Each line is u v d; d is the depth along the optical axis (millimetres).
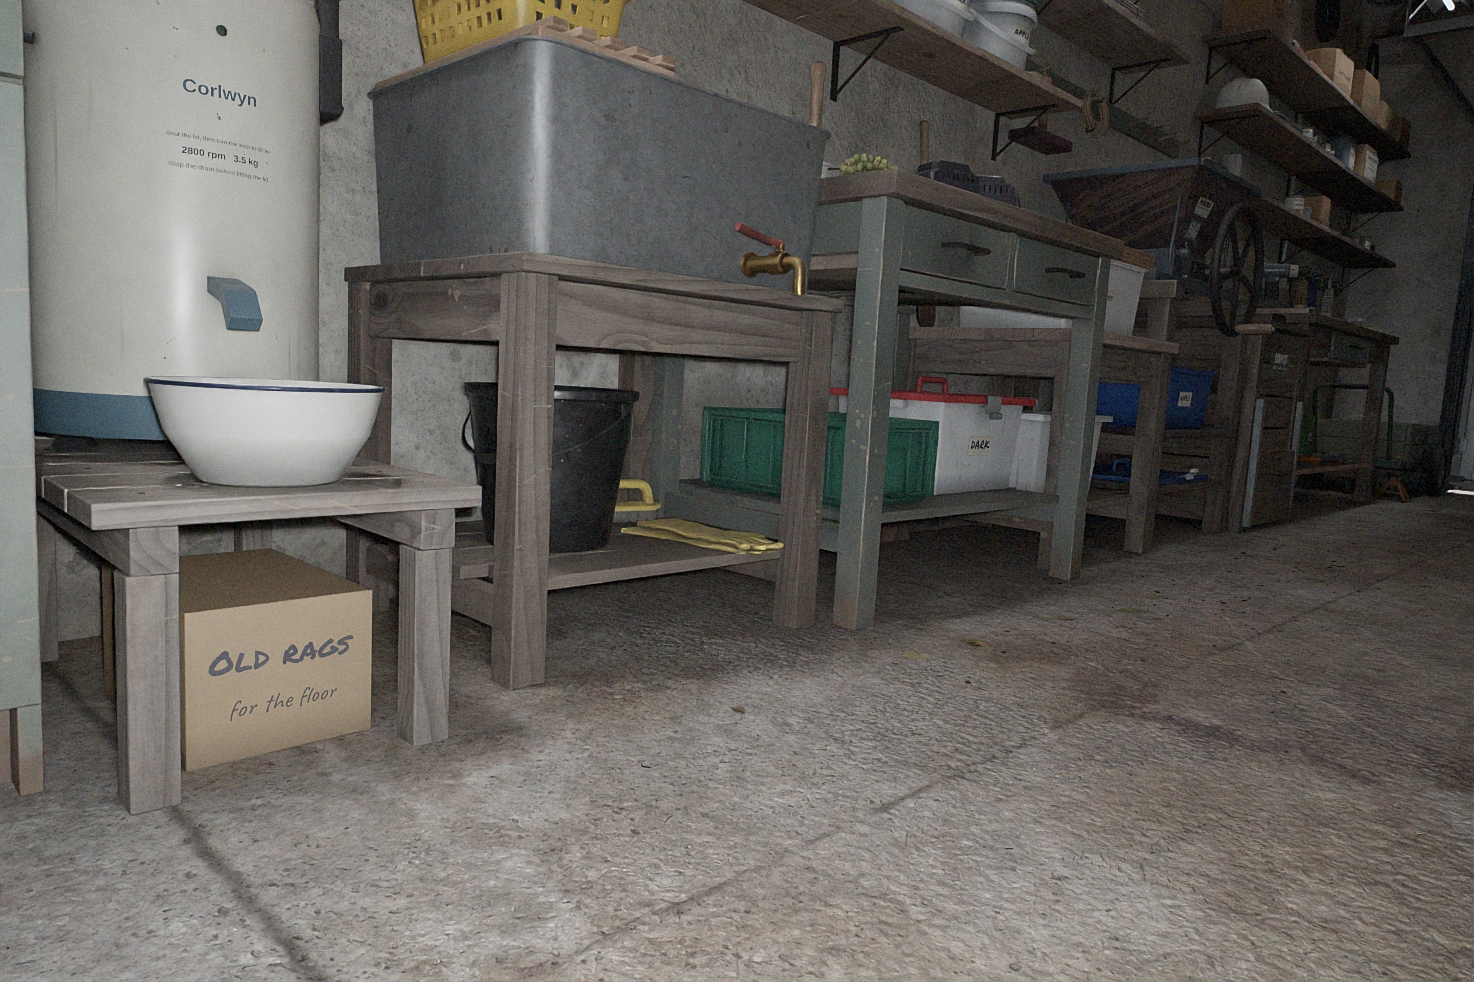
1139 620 1939
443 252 1446
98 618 1447
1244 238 4563
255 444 961
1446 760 1253
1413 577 2629
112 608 1166
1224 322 2934
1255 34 3846
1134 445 2767
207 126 1110
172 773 928
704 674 1433
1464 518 4210
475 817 945
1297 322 3745
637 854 891
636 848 902
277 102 1171
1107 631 1833
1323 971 768
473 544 1598
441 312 1429
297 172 1214
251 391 940
